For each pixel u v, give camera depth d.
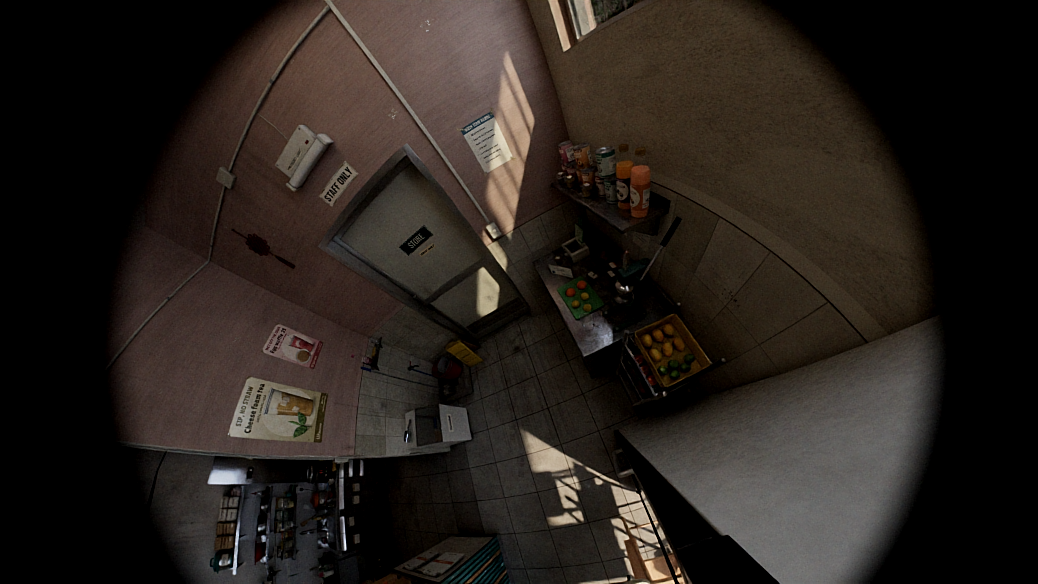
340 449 1.054
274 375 0.821
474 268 1.673
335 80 0.321
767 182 0.219
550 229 1.429
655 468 0.318
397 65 0.375
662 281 0.908
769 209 0.249
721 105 0.195
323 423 1.026
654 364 0.846
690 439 0.367
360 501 1.876
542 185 1.103
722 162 0.290
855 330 0.148
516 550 1.336
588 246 1.418
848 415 0.078
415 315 1.773
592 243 1.414
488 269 1.740
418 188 0.973
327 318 1.372
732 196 0.323
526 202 1.187
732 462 0.177
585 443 1.575
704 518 0.119
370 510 1.917
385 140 0.623
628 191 0.593
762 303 0.382
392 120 0.561
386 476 2.385
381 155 0.674
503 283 1.947
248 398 0.623
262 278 0.816
